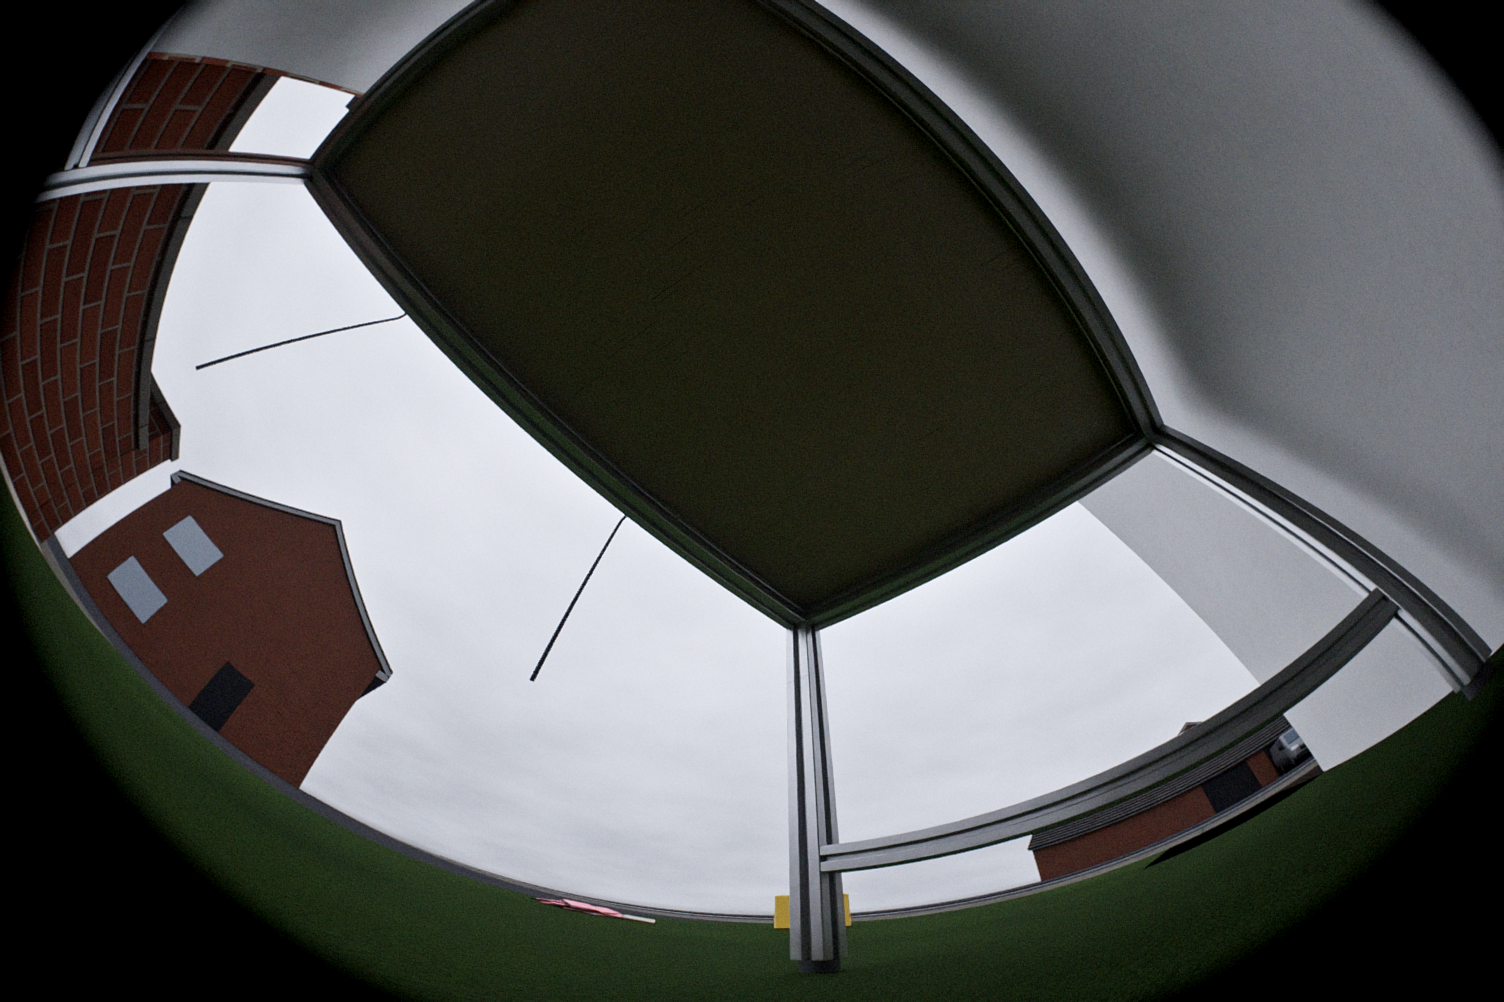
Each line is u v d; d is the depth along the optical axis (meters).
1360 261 0.165
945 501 0.756
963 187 0.541
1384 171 0.082
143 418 0.546
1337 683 0.387
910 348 0.645
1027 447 0.713
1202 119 0.212
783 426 0.696
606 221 0.562
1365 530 0.295
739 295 0.613
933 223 0.567
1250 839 0.198
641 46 0.437
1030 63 0.315
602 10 0.395
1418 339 0.138
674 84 0.472
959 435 0.704
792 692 0.662
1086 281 0.552
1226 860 0.159
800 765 0.517
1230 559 0.793
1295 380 0.344
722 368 0.657
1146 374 0.714
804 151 0.524
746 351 0.647
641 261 0.589
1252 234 0.273
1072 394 0.673
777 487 0.741
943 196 0.549
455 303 0.603
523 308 0.612
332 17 0.187
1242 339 0.401
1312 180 0.158
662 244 0.580
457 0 0.345
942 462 0.724
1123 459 0.686
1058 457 0.722
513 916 0.284
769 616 0.810
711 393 0.673
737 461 0.721
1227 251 0.326
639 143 0.513
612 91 0.471
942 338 0.638
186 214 0.339
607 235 0.571
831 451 0.714
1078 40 0.231
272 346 0.368
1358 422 0.263
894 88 0.443
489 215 0.546
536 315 0.617
